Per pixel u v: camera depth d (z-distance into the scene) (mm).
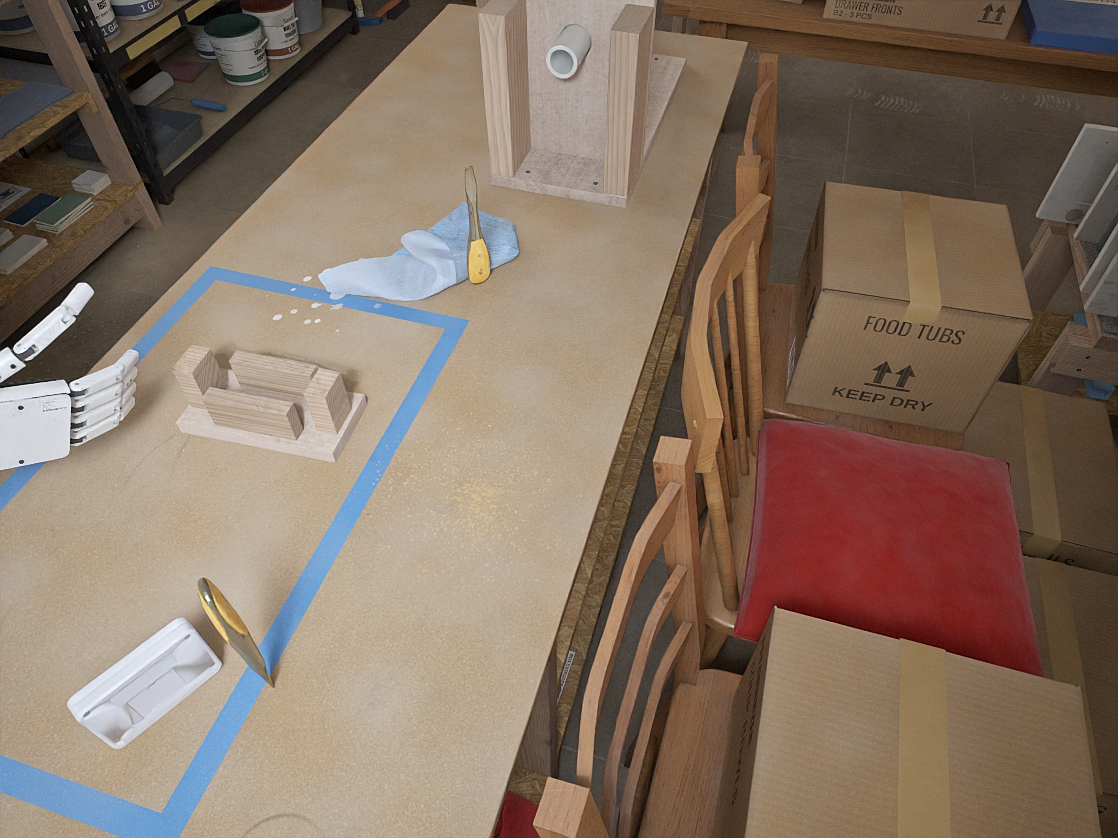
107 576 763
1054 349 1772
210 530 798
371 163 1258
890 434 1413
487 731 667
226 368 951
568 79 1152
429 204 1183
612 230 1142
